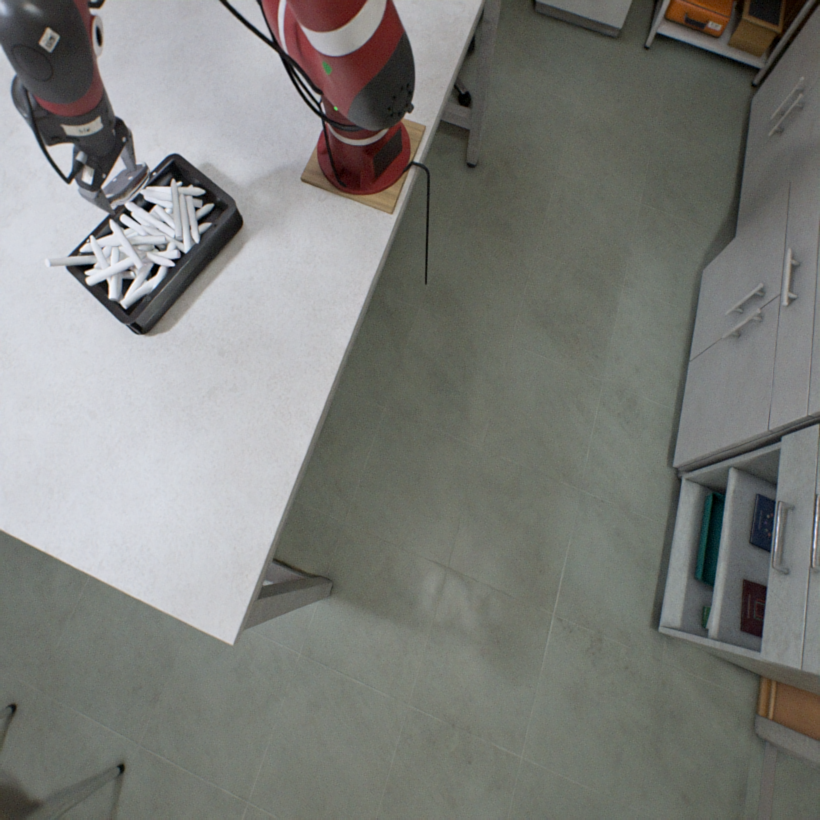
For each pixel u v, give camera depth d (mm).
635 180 2004
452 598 1519
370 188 921
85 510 758
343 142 864
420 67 1042
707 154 2056
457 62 1050
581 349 1776
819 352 1035
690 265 1893
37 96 519
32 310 854
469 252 1881
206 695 1422
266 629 1478
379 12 472
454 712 1427
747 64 2221
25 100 527
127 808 1333
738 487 1299
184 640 1463
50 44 471
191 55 1037
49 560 1516
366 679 1447
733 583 1227
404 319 1791
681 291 1858
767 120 1838
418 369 1736
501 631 1495
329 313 867
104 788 1345
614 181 1999
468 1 1106
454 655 1472
